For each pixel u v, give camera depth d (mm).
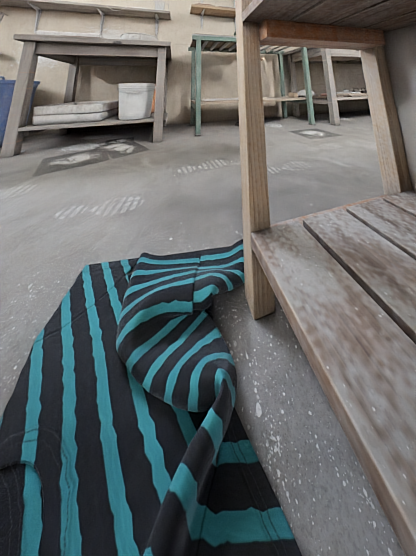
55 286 343
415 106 428
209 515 153
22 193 667
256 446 185
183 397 198
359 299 207
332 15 360
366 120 1925
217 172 798
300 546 144
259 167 333
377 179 707
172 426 194
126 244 433
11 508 159
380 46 488
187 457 156
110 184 717
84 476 170
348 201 576
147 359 232
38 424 197
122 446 184
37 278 358
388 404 138
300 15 361
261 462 177
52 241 447
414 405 138
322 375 158
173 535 133
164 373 217
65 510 156
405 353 164
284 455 180
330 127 1633
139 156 1018
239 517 152
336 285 222
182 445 184
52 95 1704
